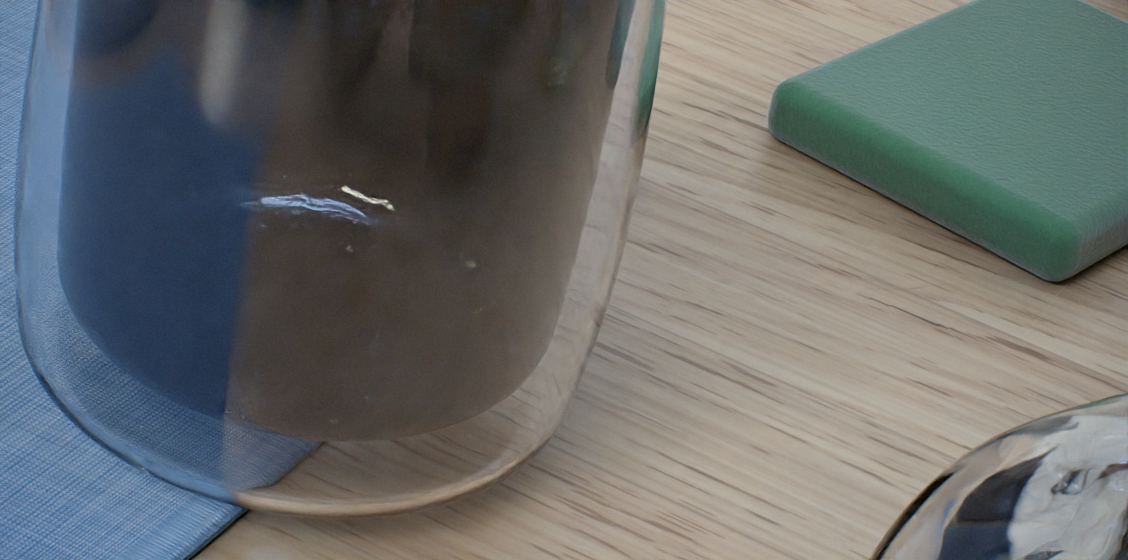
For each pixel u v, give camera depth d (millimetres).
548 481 439
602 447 450
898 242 521
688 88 558
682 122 546
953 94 548
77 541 403
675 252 504
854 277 508
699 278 498
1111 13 624
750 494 446
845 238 519
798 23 592
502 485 436
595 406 459
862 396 475
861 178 534
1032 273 520
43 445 420
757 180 532
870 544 440
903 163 528
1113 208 522
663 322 484
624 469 445
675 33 578
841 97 539
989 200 519
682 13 586
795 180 534
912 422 471
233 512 415
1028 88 556
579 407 458
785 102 540
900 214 530
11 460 416
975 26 576
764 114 555
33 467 415
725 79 564
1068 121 547
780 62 575
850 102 537
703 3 592
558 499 436
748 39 581
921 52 561
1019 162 529
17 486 411
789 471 453
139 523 409
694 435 457
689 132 543
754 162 537
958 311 504
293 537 416
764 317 491
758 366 477
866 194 535
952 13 580
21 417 425
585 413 457
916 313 501
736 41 580
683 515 438
